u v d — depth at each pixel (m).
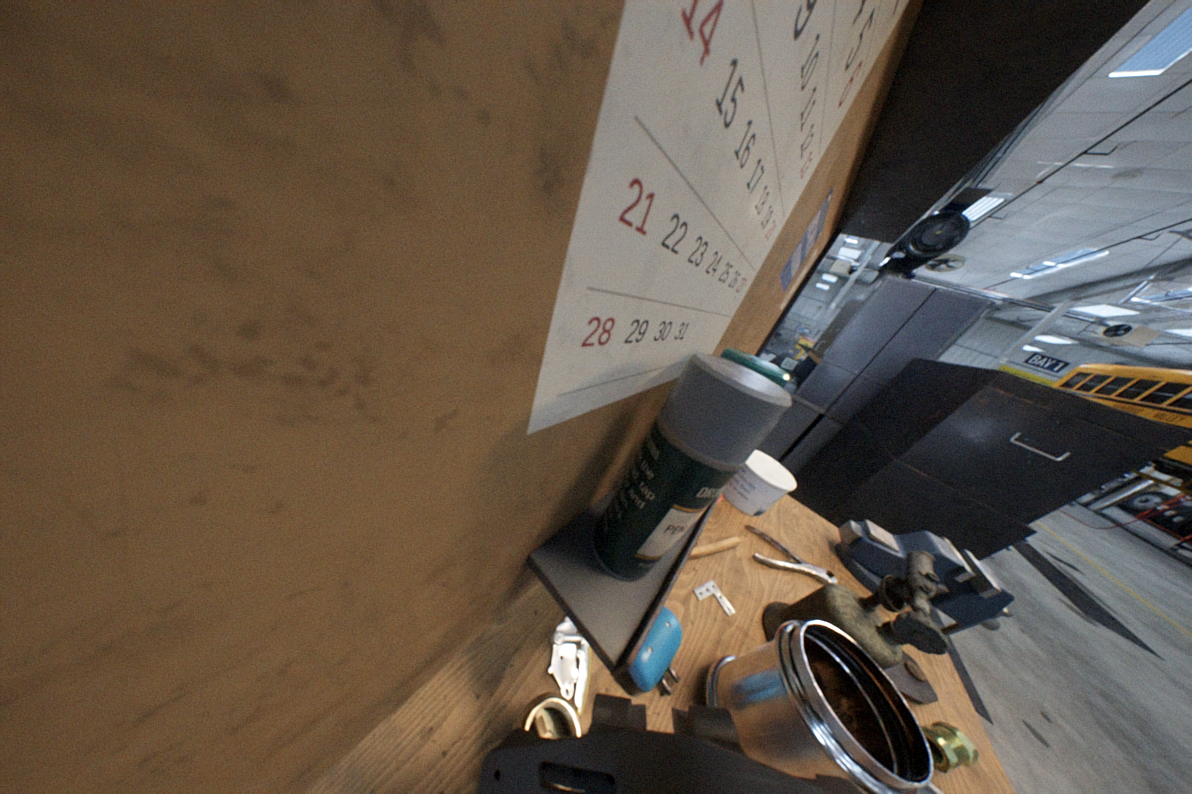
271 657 0.078
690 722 0.121
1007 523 1.007
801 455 2.481
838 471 1.630
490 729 0.261
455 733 0.251
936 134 0.288
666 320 0.158
